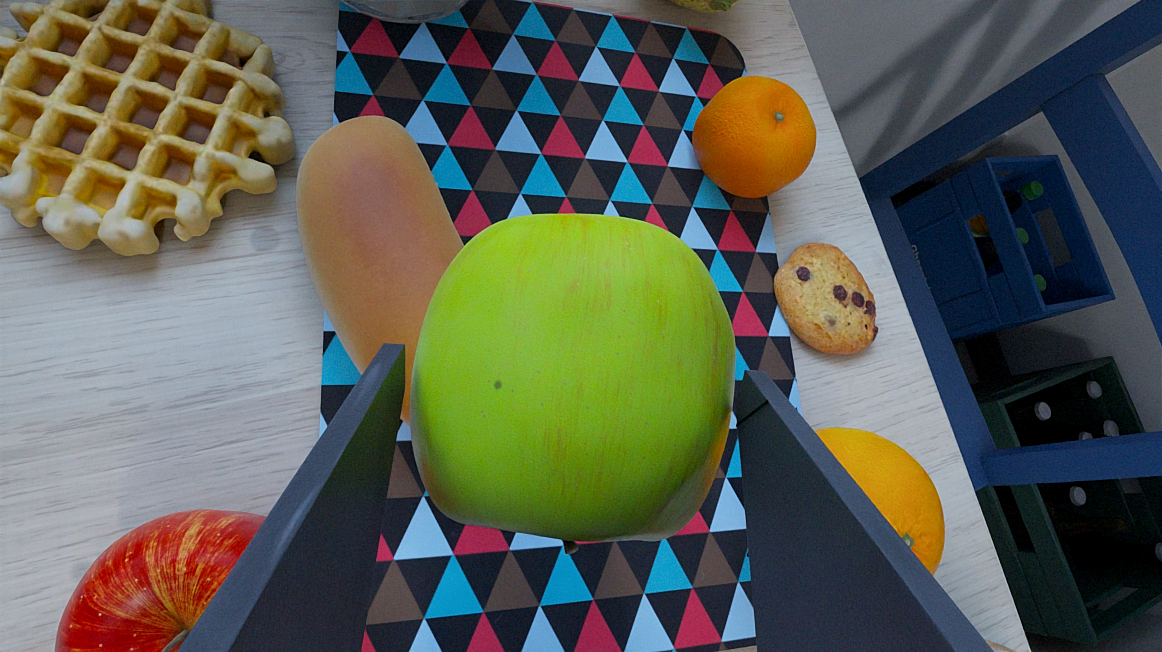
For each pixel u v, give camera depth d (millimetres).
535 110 316
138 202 235
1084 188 1076
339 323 231
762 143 293
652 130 333
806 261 326
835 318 318
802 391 318
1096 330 1099
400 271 222
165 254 251
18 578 209
